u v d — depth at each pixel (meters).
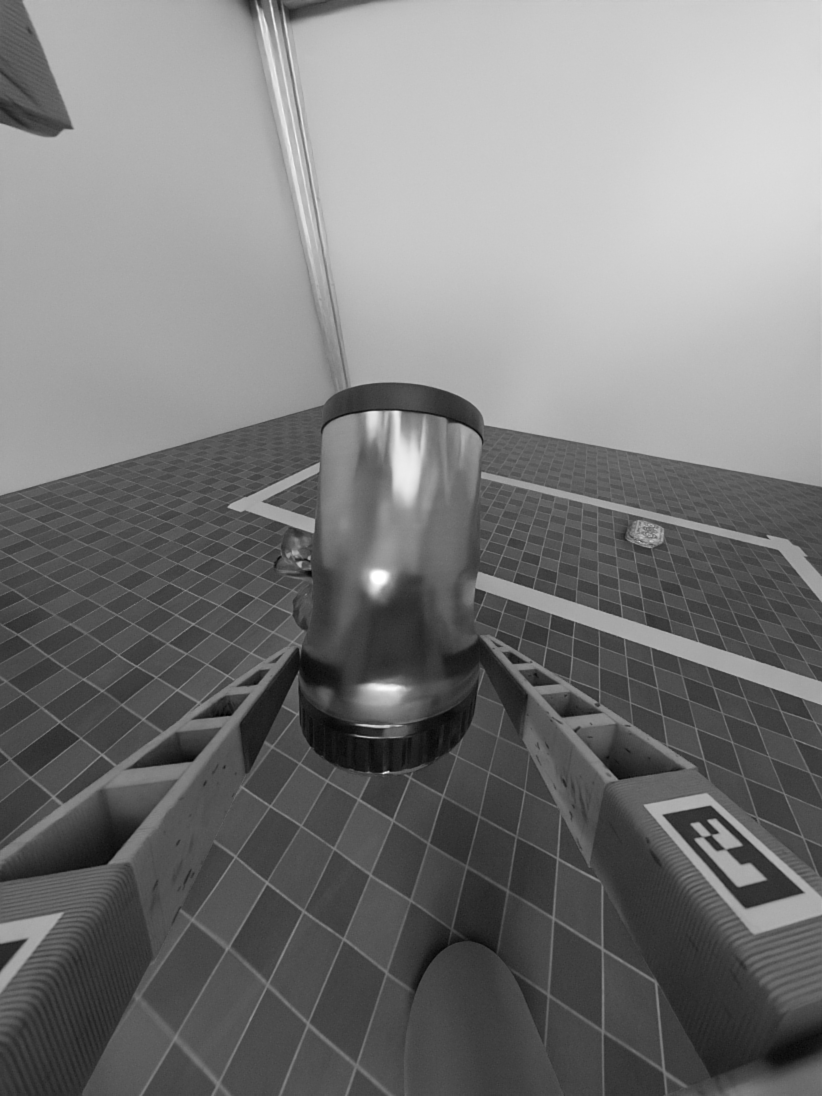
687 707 0.216
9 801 0.153
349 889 0.138
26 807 0.152
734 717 0.213
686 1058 0.111
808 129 0.309
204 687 0.205
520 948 0.128
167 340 0.443
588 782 0.052
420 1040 0.099
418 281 0.555
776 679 0.239
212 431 0.569
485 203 0.440
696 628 0.275
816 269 0.376
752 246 0.381
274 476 0.458
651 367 0.525
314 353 0.697
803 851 0.159
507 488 0.479
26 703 0.190
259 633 0.241
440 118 0.393
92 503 0.369
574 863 0.149
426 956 0.125
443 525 0.084
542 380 0.614
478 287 0.527
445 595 0.087
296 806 0.159
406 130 0.412
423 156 0.426
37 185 0.295
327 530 0.087
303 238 0.543
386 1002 0.116
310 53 0.391
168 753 0.058
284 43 0.385
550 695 0.074
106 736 0.178
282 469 0.479
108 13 0.285
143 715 0.189
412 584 0.081
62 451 0.399
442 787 0.170
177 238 0.401
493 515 0.410
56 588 0.262
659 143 0.347
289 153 0.457
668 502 0.478
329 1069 0.105
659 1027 0.116
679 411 0.564
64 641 0.224
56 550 0.300
